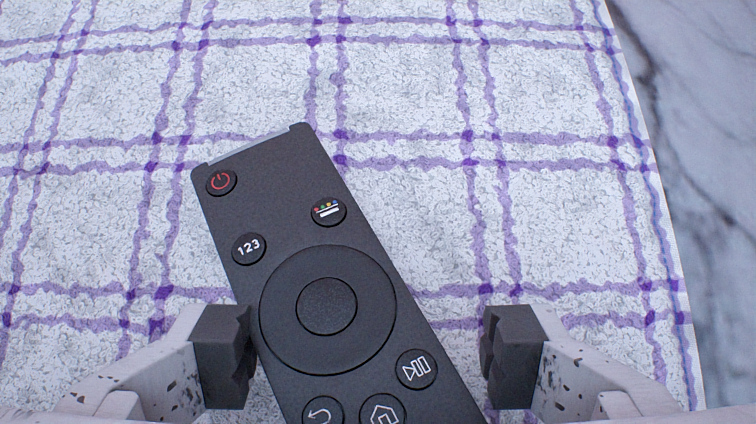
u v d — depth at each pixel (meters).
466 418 0.095
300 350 0.103
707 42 0.167
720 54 0.165
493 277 0.128
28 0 0.167
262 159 0.131
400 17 0.161
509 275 0.128
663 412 0.072
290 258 0.115
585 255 0.130
